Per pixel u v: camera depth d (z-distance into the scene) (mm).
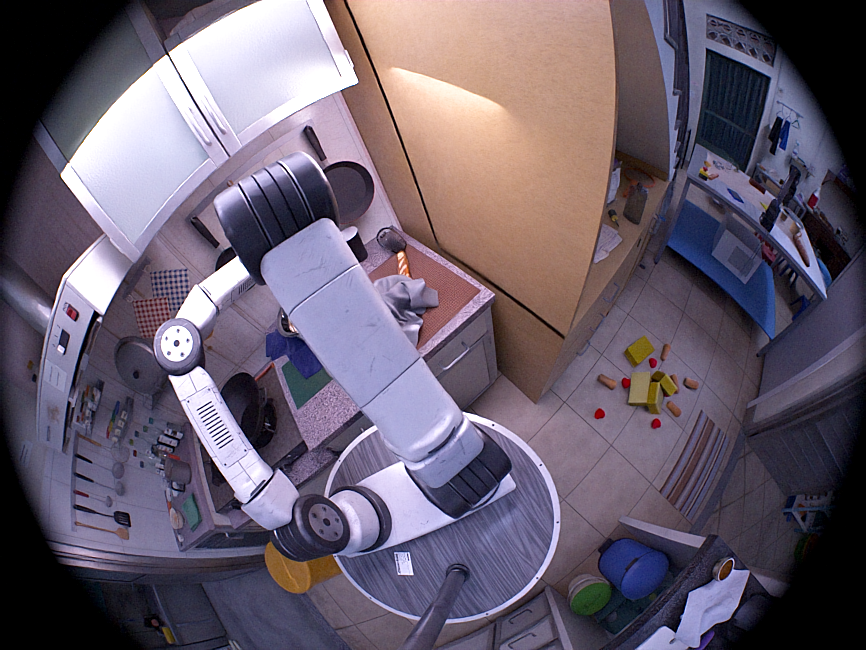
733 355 977
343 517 364
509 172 437
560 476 1110
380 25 276
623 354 1338
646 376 1123
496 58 238
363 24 288
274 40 215
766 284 842
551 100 246
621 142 899
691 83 1021
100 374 400
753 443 573
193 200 513
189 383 279
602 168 272
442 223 828
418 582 375
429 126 493
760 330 902
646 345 1250
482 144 429
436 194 718
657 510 778
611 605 476
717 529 463
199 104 215
